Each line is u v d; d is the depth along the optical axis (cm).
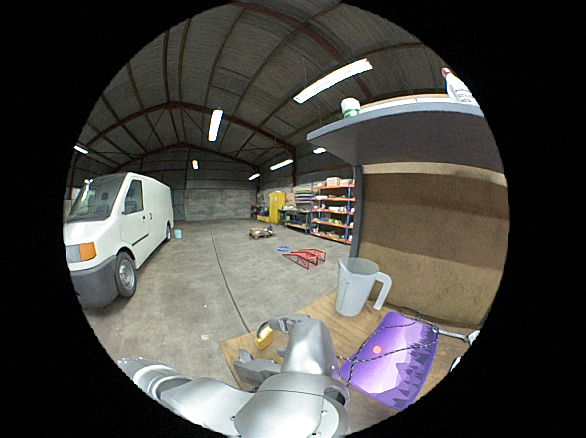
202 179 772.4
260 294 150.8
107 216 43.2
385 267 31.9
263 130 506.1
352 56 94.8
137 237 109.8
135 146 305.9
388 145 18.3
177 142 589.7
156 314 63.7
